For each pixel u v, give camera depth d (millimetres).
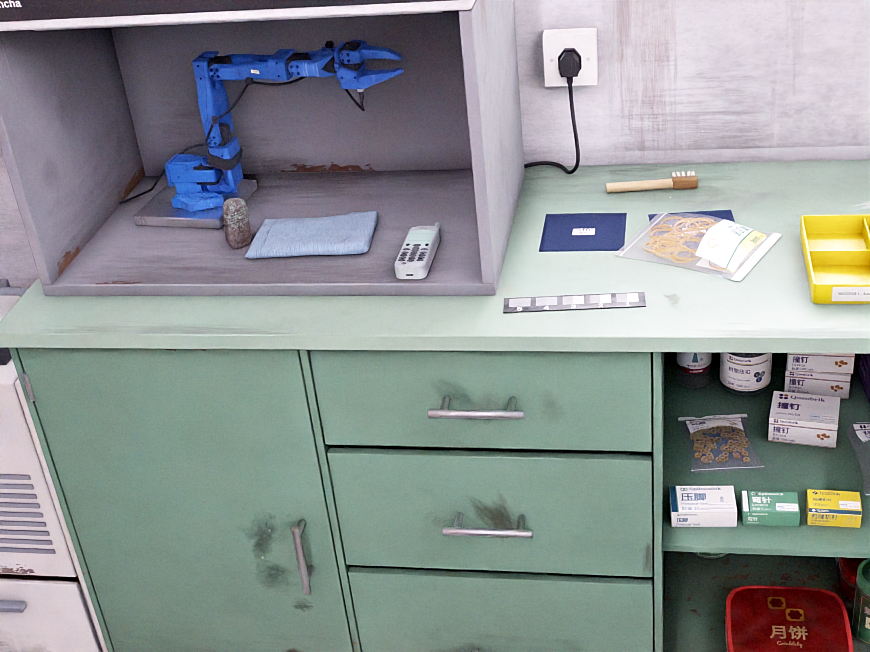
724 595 2318
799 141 2070
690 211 1954
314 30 2039
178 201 2052
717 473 2029
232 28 2061
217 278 1870
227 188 2044
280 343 1754
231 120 2021
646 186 2023
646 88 2065
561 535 1877
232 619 2094
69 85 1956
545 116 2120
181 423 1882
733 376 2191
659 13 1995
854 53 1978
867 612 2146
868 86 2002
